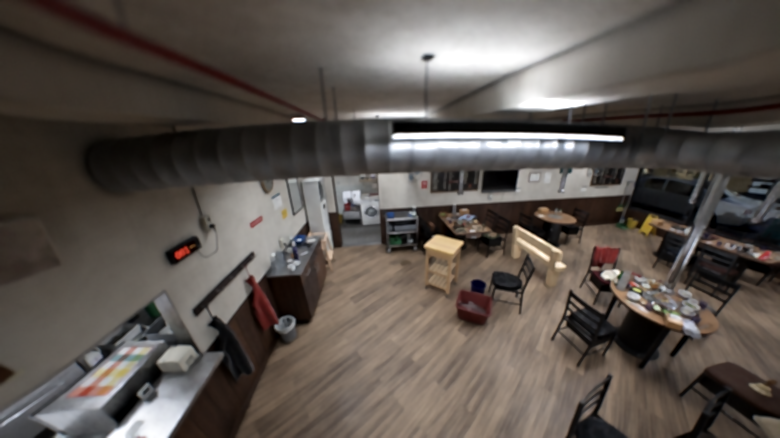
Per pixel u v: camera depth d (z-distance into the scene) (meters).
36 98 0.403
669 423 1.513
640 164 1.227
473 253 4.679
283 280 2.629
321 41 0.608
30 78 0.396
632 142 1.149
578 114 2.268
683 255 1.826
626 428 1.540
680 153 0.957
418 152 1.032
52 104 0.427
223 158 0.928
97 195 0.893
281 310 2.798
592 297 3.153
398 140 1.001
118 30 0.280
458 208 5.165
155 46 0.346
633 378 1.927
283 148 0.949
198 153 0.907
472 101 1.380
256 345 2.200
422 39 0.623
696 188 3.451
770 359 1.906
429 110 2.144
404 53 0.728
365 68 0.870
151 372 1.236
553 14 0.461
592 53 0.570
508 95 1.005
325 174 1.080
